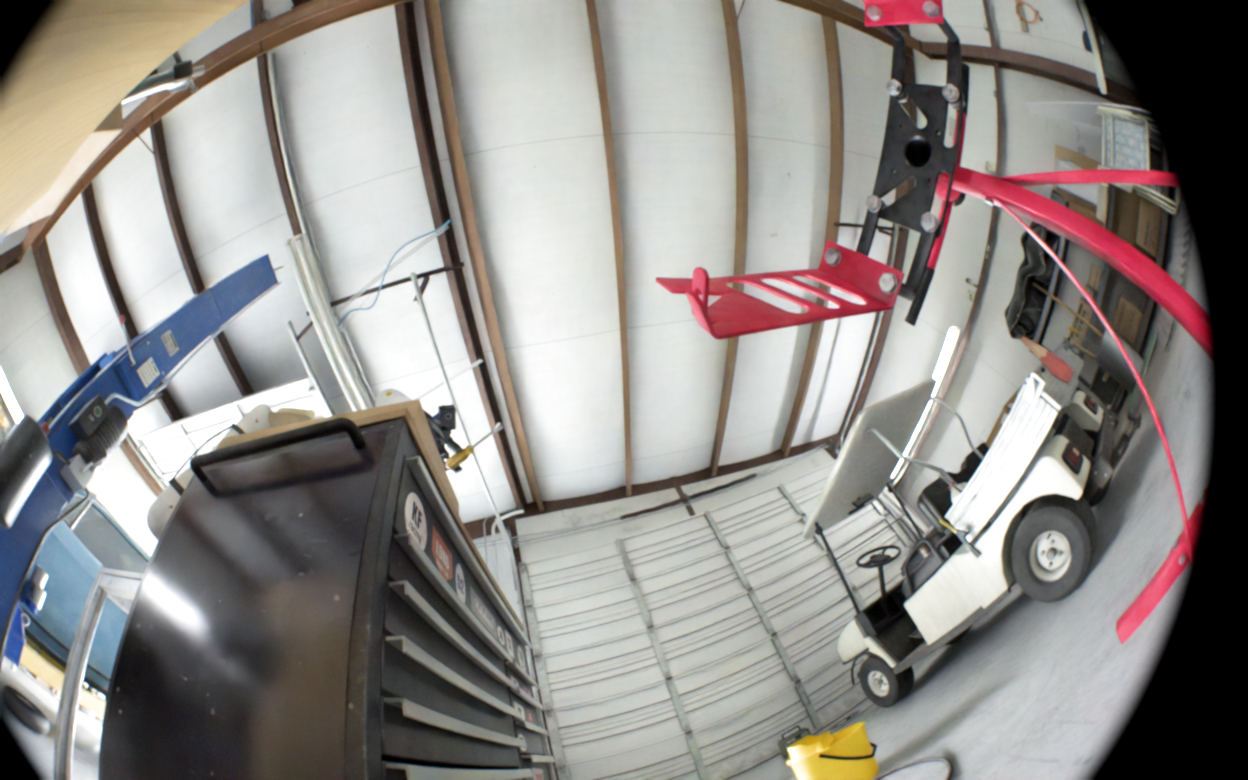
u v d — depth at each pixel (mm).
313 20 1472
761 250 3465
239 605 261
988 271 2208
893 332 3998
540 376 4048
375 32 1840
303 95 1934
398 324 3348
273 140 1947
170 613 230
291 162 2143
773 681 2666
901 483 4181
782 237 3386
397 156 2556
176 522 354
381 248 2924
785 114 2621
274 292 2754
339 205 2604
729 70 2407
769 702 2499
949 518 1113
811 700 2367
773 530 4080
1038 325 1435
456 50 2138
